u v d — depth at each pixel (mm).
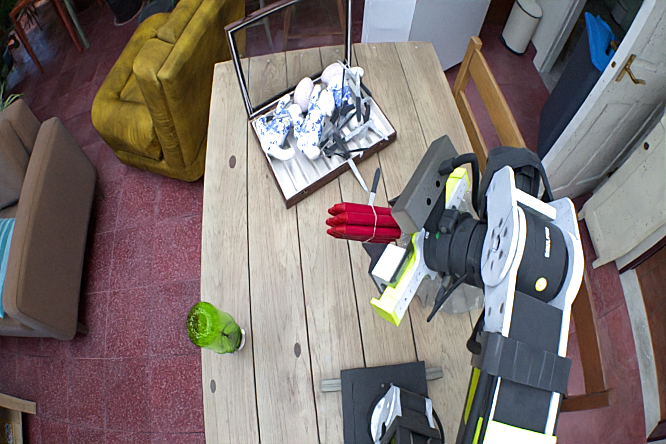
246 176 785
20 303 793
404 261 329
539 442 159
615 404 1225
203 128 1384
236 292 675
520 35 2057
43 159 1008
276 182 747
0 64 1817
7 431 878
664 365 1269
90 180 1391
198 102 1240
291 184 775
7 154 869
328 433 577
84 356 1258
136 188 1626
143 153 1324
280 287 684
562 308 187
